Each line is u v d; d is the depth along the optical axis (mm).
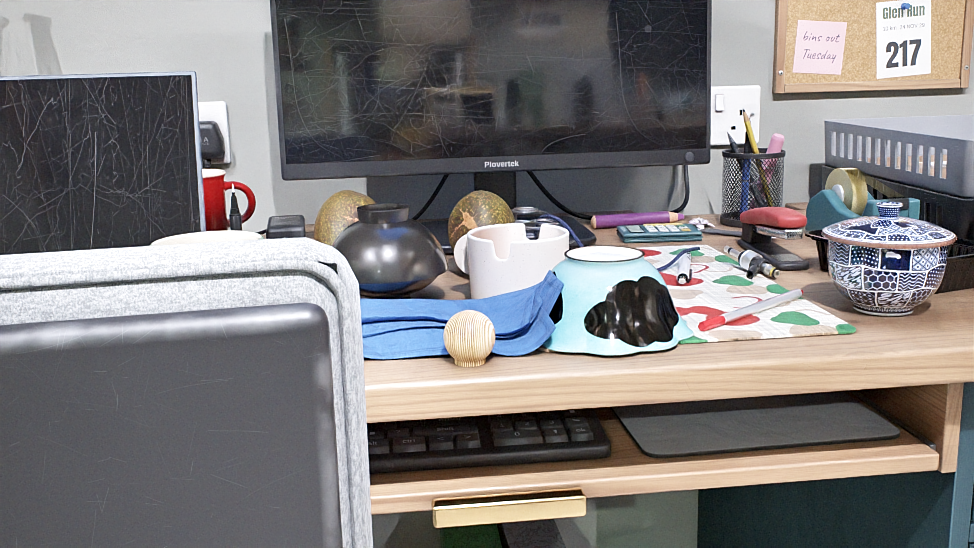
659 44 1189
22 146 982
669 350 756
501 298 854
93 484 377
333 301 408
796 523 1140
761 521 1248
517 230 952
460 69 1165
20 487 371
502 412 710
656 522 1550
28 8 1275
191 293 391
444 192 1395
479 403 705
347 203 1082
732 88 1405
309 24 1135
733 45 1400
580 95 1187
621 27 1180
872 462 787
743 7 1390
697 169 1433
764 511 1237
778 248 1091
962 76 1438
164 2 1294
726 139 1420
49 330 359
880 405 900
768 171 1244
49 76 995
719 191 1445
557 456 792
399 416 700
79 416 367
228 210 1363
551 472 776
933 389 811
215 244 402
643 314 755
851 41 1411
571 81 1183
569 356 748
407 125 1168
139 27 1297
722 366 723
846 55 1415
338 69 1148
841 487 1021
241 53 1320
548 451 790
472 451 788
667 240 1182
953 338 768
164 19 1299
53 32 1285
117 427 372
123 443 374
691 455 800
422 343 763
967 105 1464
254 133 1345
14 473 369
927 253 800
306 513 400
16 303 378
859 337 777
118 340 363
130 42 1300
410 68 1157
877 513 947
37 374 359
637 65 1190
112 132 1000
